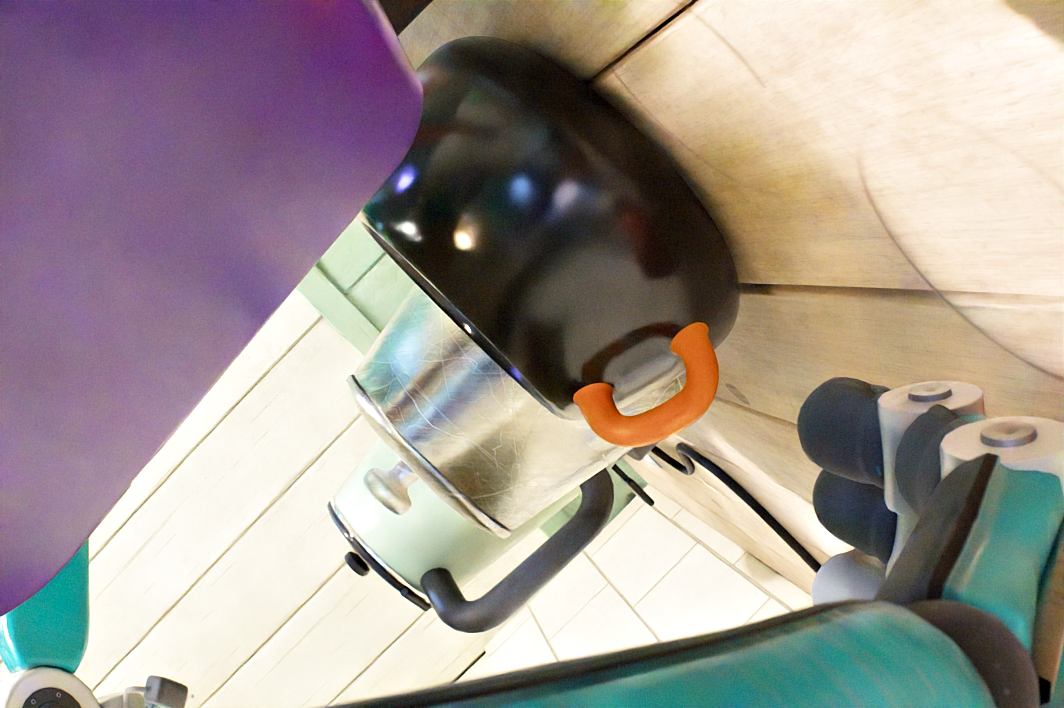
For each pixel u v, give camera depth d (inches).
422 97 3.64
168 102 2.58
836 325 9.86
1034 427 2.29
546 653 44.21
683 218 9.53
